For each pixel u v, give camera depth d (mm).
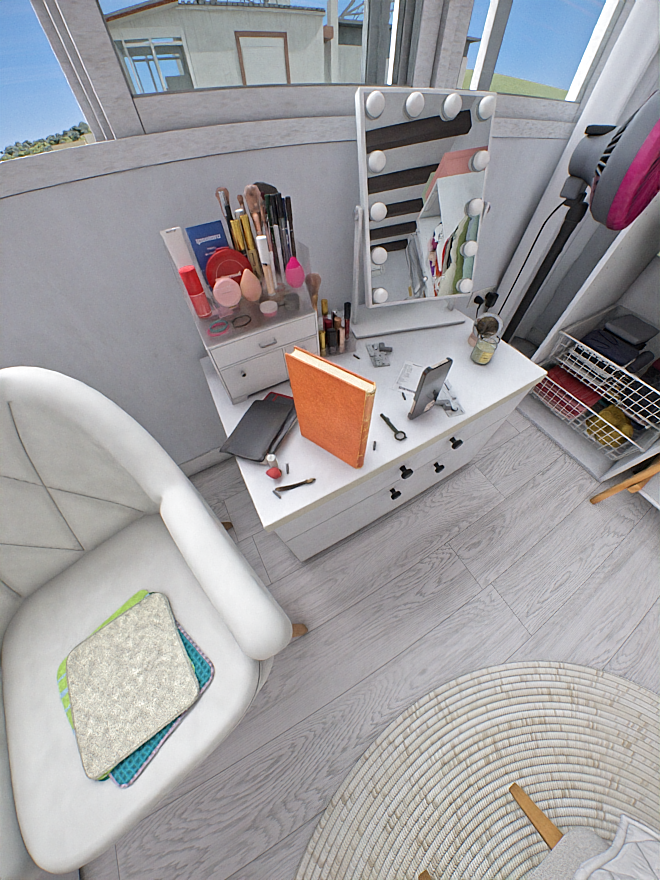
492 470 1093
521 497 1018
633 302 1055
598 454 1100
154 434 869
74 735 330
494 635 758
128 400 731
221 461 1146
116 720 335
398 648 752
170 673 372
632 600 783
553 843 418
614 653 705
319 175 555
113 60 317
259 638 308
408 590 847
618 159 447
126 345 622
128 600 444
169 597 451
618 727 602
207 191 484
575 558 874
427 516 991
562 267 1186
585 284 816
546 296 1316
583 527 936
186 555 358
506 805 538
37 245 412
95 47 300
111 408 380
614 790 534
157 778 307
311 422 493
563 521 953
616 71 577
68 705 347
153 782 304
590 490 1021
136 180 421
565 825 508
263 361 571
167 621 418
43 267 438
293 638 774
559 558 877
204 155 438
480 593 830
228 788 573
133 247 491
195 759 323
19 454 367
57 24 285
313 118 469
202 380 816
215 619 431
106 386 667
